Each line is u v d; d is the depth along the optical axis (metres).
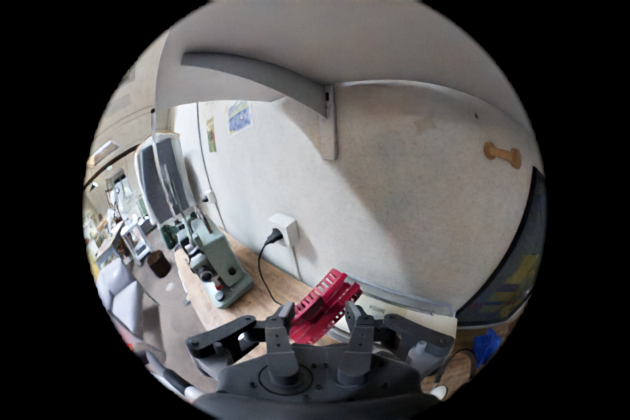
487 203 0.102
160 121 1.459
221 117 0.348
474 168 0.104
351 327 0.085
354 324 0.083
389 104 0.141
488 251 0.111
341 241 0.293
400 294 0.234
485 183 0.097
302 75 0.121
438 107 0.104
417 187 0.169
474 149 0.094
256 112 0.265
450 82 0.060
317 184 0.265
